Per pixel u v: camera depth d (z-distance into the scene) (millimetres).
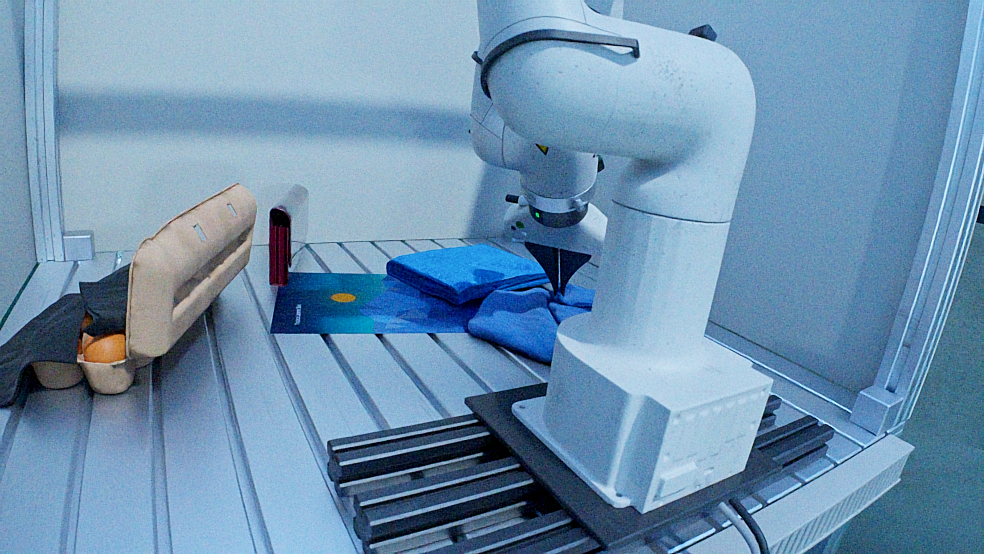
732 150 323
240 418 441
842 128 605
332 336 610
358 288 759
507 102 300
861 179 591
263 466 389
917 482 1129
